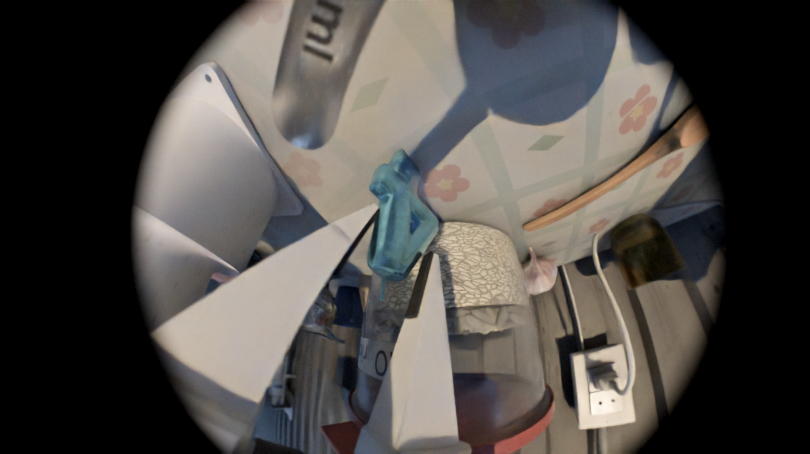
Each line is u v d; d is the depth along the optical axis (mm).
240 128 55
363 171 104
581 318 209
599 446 80
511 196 122
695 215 117
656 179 79
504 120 73
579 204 105
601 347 159
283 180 98
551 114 65
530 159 93
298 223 149
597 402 109
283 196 108
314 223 150
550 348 231
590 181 99
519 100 63
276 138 72
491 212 140
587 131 67
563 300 258
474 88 61
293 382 609
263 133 66
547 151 85
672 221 128
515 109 67
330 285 353
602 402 105
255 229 83
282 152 81
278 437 450
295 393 581
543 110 64
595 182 99
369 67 51
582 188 107
